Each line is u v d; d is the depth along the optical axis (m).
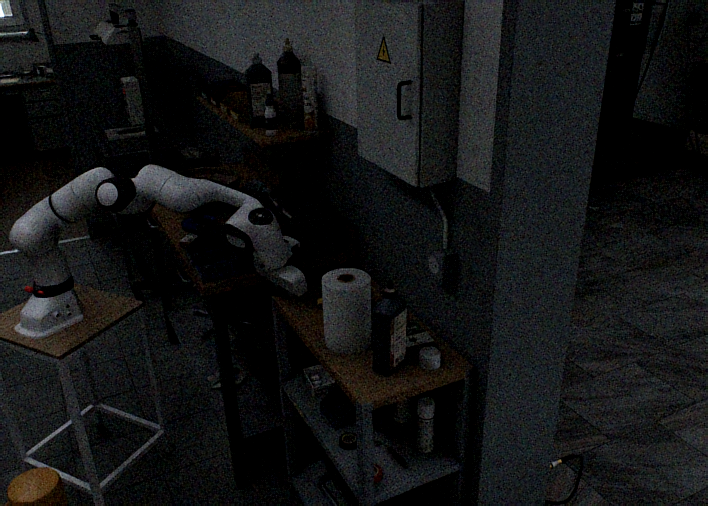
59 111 6.135
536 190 1.513
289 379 2.217
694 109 5.548
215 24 3.207
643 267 3.981
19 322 2.202
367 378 1.684
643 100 6.346
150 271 4.083
